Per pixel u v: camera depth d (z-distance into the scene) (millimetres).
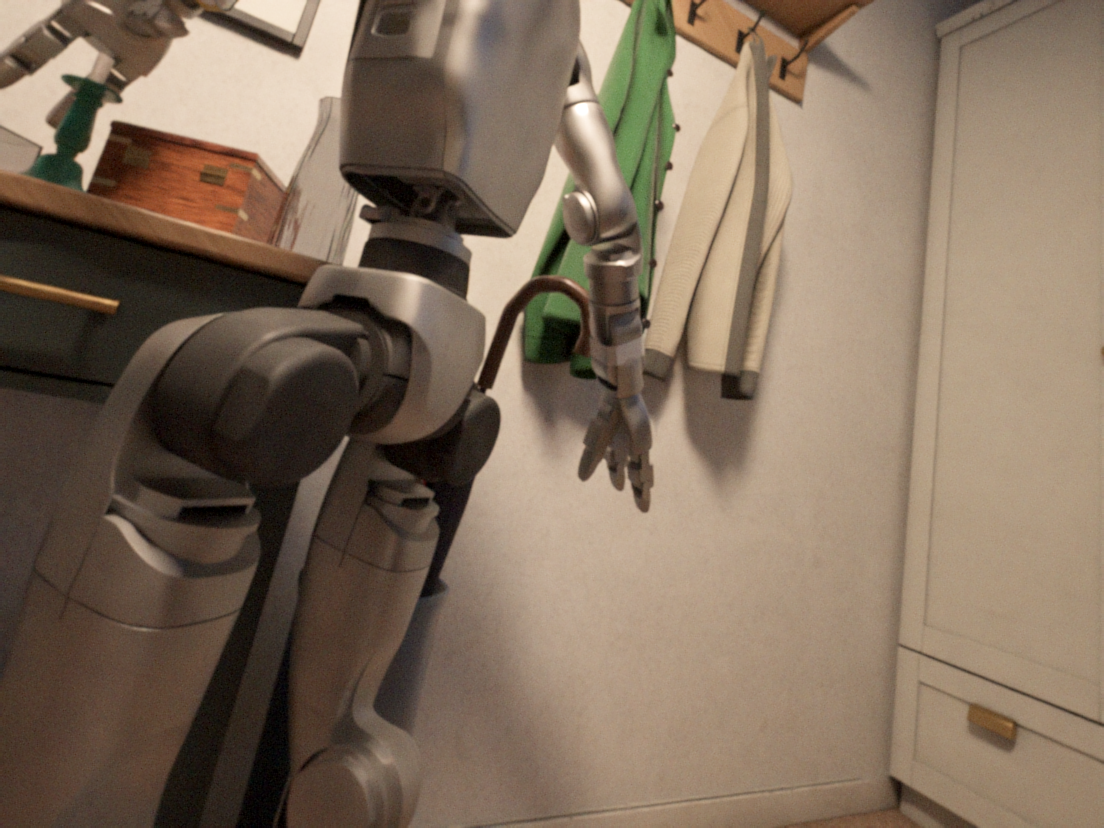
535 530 1115
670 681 1220
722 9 1457
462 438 567
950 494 1518
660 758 1191
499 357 817
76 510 349
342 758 517
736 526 1341
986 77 1741
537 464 1130
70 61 854
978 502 1459
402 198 580
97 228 538
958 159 1747
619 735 1154
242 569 386
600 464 1194
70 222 534
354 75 481
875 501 1569
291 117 986
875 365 1625
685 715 1229
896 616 1563
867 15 1768
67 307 523
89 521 344
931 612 1482
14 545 775
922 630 1481
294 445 375
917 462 1603
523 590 1092
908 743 1440
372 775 509
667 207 1340
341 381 398
